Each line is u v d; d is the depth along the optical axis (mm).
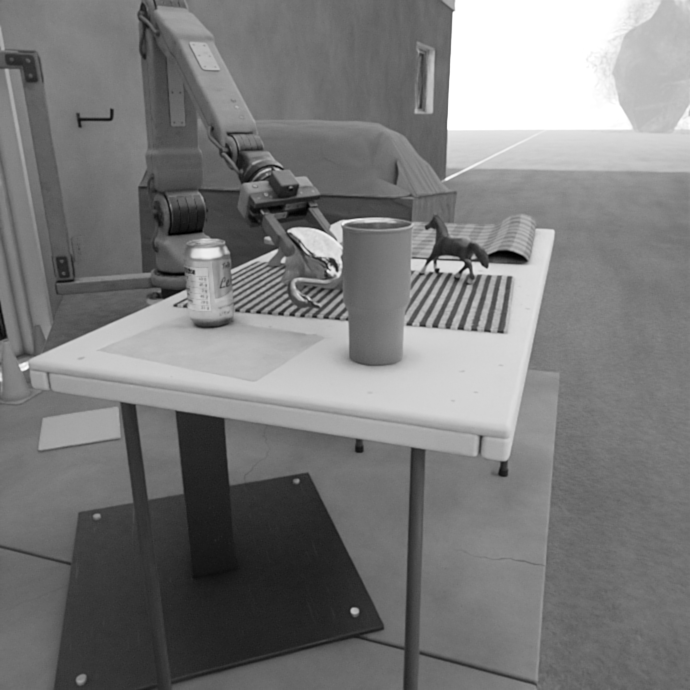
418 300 1057
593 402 2595
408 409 675
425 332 914
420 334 906
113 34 3093
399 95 8027
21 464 2023
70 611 1405
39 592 1481
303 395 711
